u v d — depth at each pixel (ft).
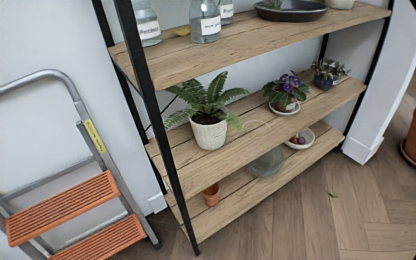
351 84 2.974
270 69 3.039
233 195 2.954
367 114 3.247
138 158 2.598
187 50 1.385
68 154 2.063
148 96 1.125
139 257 2.830
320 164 3.769
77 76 1.737
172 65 1.215
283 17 1.691
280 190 3.453
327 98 2.745
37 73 1.492
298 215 3.091
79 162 2.058
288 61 3.165
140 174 2.762
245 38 1.475
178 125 2.662
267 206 3.261
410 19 2.111
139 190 2.915
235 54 1.290
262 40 1.416
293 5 2.086
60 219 1.804
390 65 2.640
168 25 1.929
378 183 3.311
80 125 1.917
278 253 2.713
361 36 2.827
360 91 2.870
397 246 2.483
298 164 3.257
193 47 1.420
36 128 1.758
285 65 3.177
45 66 1.556
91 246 2.293
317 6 1.908
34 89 1.594
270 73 3.086
